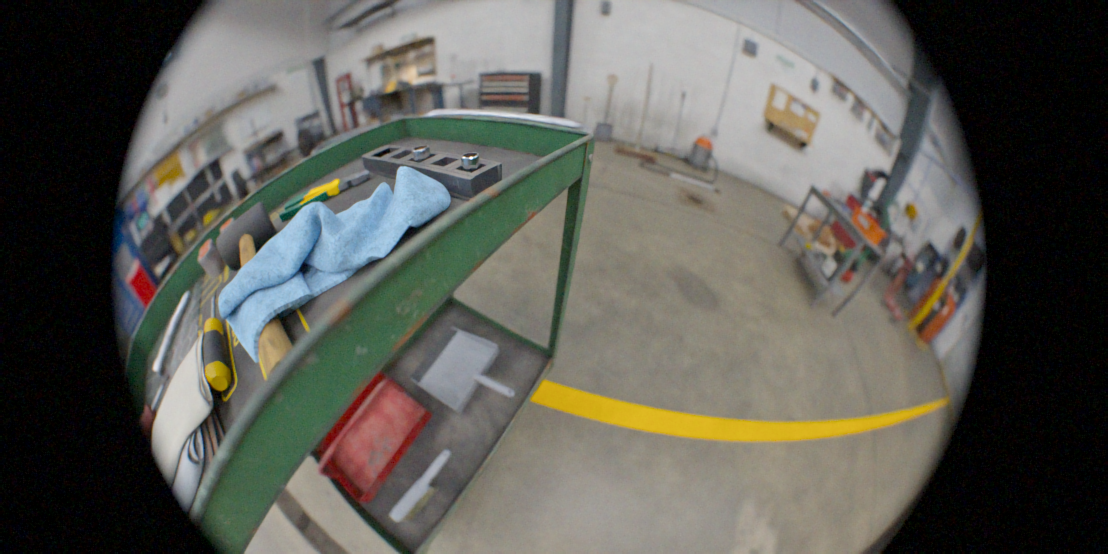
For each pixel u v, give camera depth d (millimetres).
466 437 585
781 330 1110
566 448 738
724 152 3075
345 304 90
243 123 1988
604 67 2877
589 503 586
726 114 2668
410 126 453
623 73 2856
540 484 637
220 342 74
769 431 690
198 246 112
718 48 2028
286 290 119
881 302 1310
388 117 4059
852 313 1192
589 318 1161
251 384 79
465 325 863
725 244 1716
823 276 1215
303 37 2225
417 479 466
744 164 3040
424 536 340
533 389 666
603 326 1132
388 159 285
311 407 77
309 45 2539
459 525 490
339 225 165
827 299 1321
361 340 106
